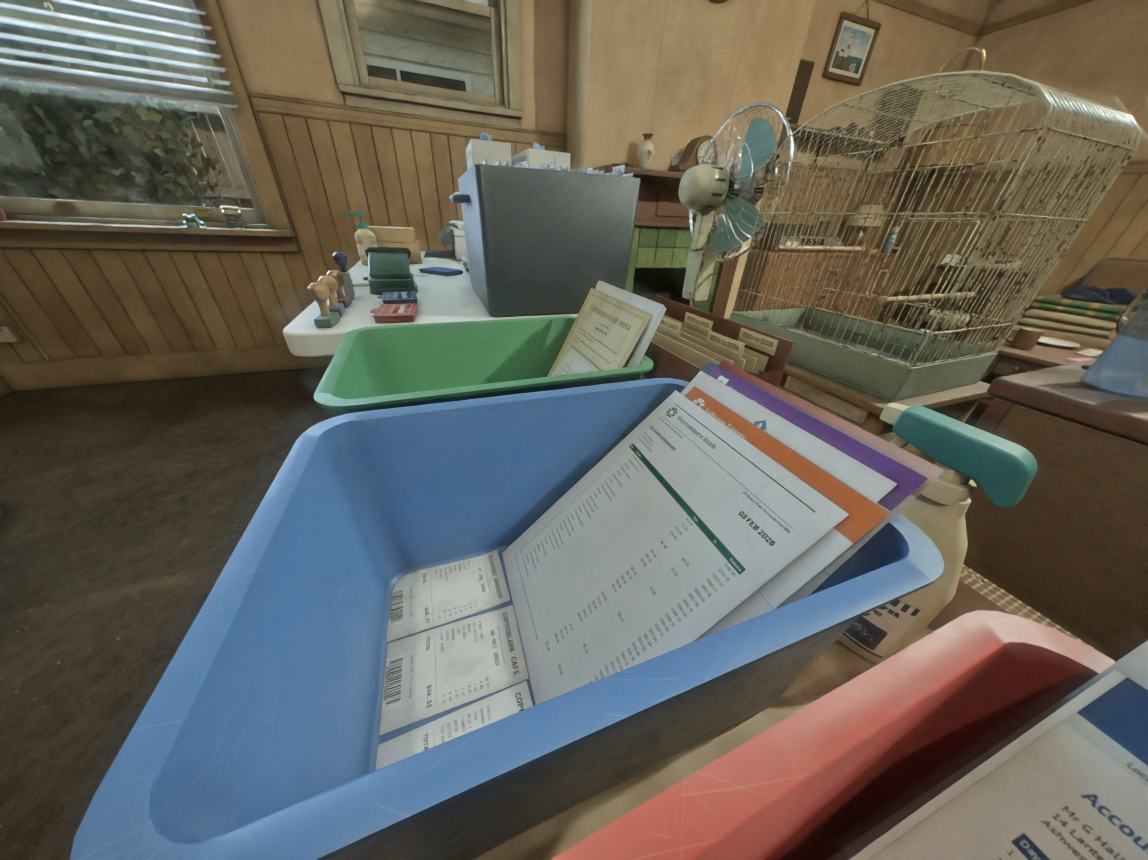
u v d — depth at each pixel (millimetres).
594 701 144
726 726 300
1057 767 148
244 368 2203
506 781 171
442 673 330
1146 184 2341
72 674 796
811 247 764
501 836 231
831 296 3084
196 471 1398
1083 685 158
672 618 280
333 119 1830
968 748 205
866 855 168
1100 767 142
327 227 2029
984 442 262
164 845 109
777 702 327
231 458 1476
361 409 368
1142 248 2384
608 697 145
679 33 1904
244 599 177
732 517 294
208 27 1543
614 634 302
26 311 1784
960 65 2986
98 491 1284
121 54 1496
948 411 698
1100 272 2411
